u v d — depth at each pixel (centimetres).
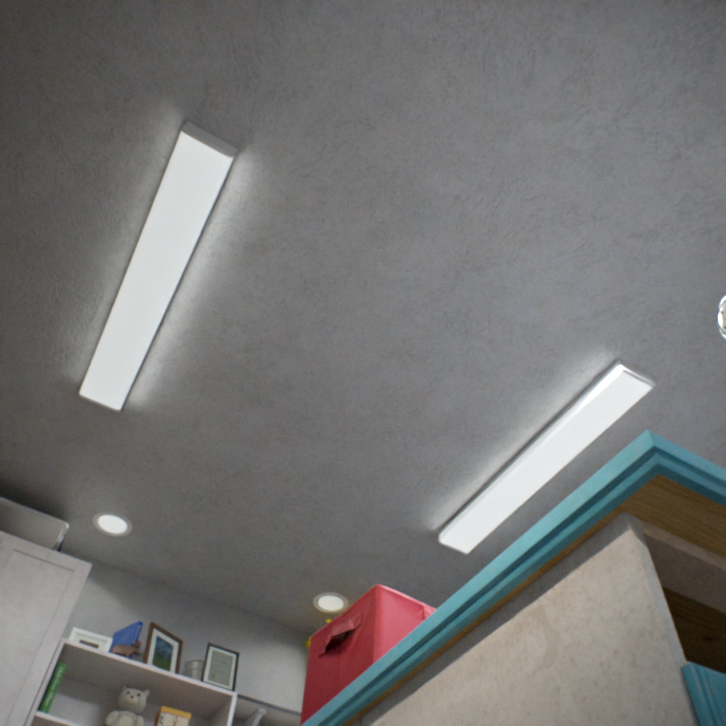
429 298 234.4
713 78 186.2
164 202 210.2
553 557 76.0
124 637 306.4
